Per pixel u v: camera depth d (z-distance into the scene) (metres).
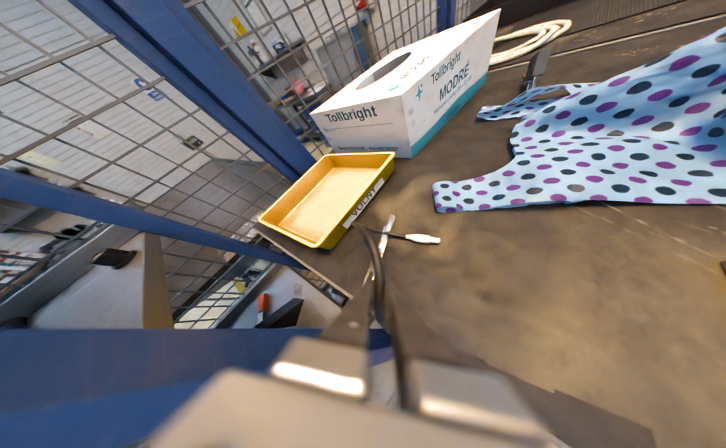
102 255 0.185
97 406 0.058
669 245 0.130
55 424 0.053
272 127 0.347
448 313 0.157
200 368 0.083
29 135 1.847
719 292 0.110
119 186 2.420
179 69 0.243
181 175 2.828
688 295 0.114
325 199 0.341
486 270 0.166
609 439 0.095
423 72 0.237
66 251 2.000
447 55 0.246
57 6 1.690
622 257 0.136
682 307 0.112
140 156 2.442
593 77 0.267
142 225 0.250
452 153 0.285
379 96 0.247
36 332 0.067
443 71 0.257
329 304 0.377
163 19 0.211
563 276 0.143
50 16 1.685
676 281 0.119
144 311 0.129
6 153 1.802
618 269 0.133
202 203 1.311
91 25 1.839
